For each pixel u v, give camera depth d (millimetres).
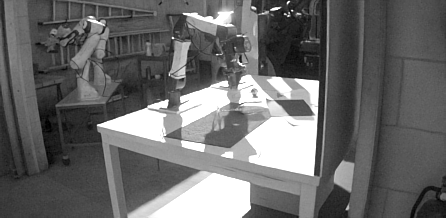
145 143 1356
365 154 1032
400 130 1049
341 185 2057
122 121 1559
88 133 3838
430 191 1028
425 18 922
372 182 1127
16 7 2436
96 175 2793
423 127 1003
